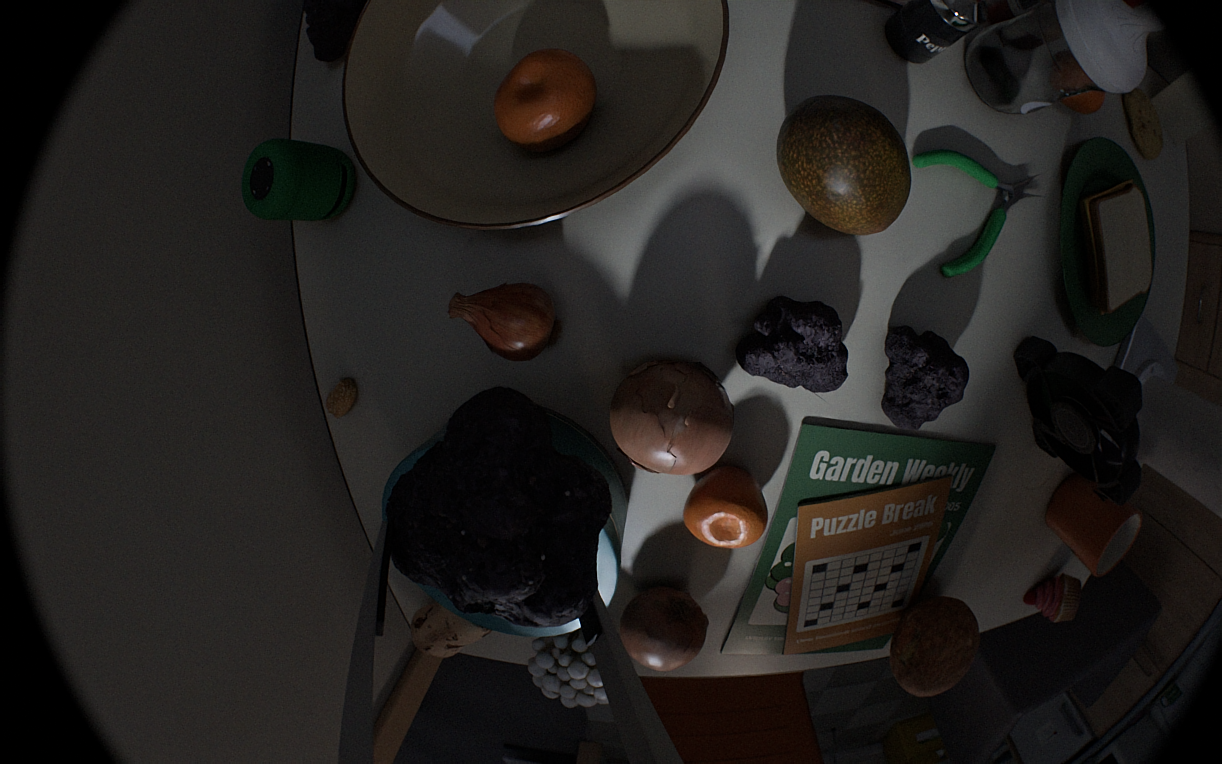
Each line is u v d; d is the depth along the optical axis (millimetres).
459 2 179
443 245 257
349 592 358
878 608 331
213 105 162
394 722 355
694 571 333
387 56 179
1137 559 699
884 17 176
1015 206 208
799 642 351
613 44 200
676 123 179
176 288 173
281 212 188
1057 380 216
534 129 187
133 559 122
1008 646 707
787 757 567
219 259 211
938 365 212
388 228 254
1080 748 590
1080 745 597
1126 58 57
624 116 209
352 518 385
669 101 195
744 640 358
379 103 188
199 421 201
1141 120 130
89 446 101
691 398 212
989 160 200
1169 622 443
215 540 202
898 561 309
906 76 190
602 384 282
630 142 207
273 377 283
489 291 229
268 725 192
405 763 2593
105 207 97
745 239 242
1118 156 156
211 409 213
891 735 1669
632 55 199
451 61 202
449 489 82
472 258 259
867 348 258
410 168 205
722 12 146
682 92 187
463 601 86
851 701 1555
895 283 241
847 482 289
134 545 126
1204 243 400
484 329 228
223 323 224
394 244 258
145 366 151
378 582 80
